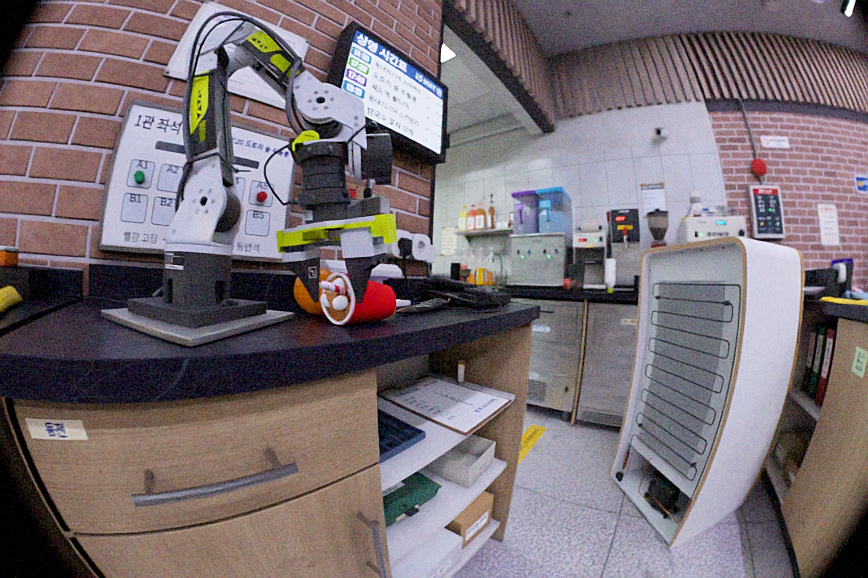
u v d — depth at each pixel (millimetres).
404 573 407
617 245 1681
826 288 402
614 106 1997
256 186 496
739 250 536
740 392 464
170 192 348
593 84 2071
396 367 814
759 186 1184
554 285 1745
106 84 186
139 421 110
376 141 311
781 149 1035
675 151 1685
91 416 72
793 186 995
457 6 1085
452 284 687
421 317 462
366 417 302
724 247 598
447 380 841
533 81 1863
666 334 863
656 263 958
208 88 233
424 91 845
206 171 243
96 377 79
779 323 472
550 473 1092
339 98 291
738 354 480
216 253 253
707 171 1519
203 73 224
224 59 268
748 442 455
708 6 995
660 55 1654
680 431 662
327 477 249
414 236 855
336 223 305
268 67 261
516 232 2064
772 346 469
